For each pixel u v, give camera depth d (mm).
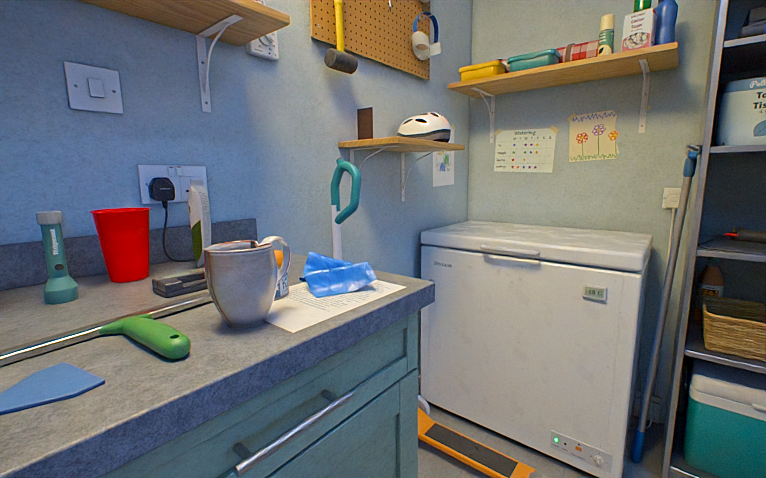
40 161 671
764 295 1355
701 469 1254
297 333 452
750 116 1110
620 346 1188
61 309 543
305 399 489
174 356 384
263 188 1037
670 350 1558
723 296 1428
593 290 1204
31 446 265
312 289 606
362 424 576
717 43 1057
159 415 313
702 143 1118
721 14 1044
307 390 490
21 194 656
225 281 437
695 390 1236
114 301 576
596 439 1272
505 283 1406
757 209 1337
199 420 341
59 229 567
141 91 785
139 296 599
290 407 470
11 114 637
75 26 692
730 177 1370
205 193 805
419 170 1647
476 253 1471
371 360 593
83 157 719
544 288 1315
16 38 634
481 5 1865
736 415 1173
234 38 886
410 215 1624
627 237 1409
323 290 607
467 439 1421
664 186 1497
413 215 1643
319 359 455
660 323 1285
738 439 1179
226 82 927
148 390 334
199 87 877
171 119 836
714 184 1401
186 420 332
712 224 1420
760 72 1287
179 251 860
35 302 575
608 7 1535
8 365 381
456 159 1908
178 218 867
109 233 651
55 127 683
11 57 631
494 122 1903
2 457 255
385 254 1508
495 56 1855
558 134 1720
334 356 513
